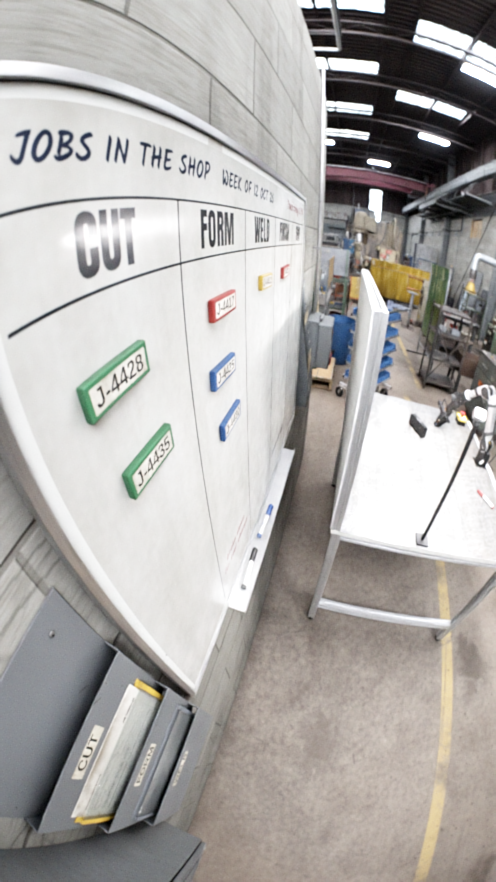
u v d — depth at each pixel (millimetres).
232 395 555
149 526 331
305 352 1404
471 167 6334
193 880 406
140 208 204
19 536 157
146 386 286
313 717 1187
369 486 1298
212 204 324
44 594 181
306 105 720
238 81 278
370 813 712
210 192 309
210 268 367
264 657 1463
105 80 92
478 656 1274
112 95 111
